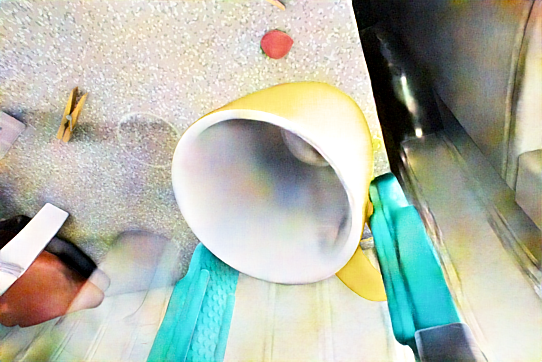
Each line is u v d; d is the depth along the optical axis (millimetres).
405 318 82
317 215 184
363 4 1040
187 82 301
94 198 417
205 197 163
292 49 275
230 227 169
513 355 305
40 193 418
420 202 478
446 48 440
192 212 154
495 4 293
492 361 306
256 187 197
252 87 300
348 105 148
